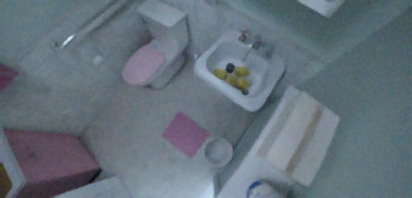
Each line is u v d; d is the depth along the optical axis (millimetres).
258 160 365
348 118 306
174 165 1404
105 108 1607
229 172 1028
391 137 184
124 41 1371
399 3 287
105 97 1584
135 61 1272
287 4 524
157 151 1449
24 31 652
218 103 1599
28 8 611
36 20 674
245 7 676
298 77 829
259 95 738
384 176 163
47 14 705
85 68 1165
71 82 1114
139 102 1622
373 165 187
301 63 728
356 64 392
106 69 1385
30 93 855
